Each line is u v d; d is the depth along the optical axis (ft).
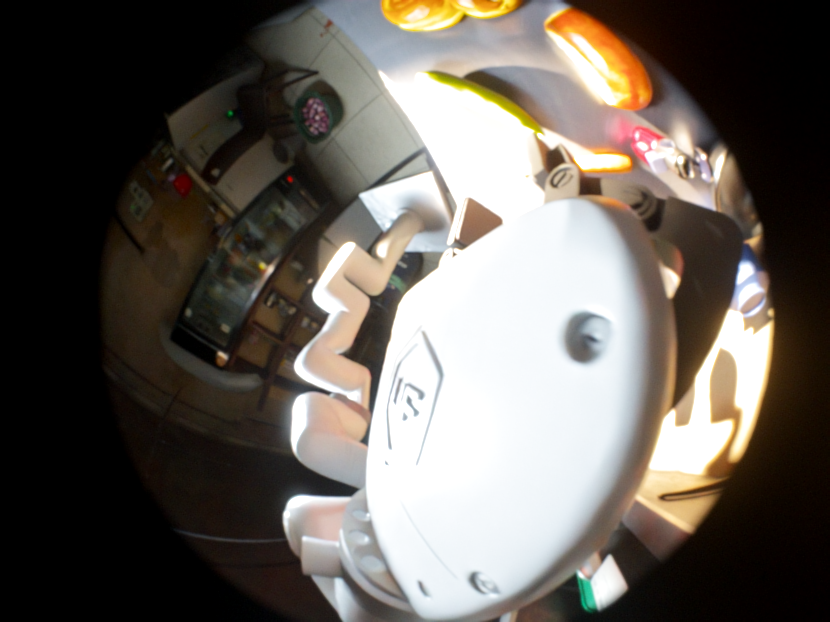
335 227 3.891
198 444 2.109
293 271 6.253
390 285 5.405
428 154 2.589
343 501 0.313
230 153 1.349
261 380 4.568
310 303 6.016
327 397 0.993
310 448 0.562
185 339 1.886
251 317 4.258
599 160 0.385
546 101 0.319
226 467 2.548
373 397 10.774
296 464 5.954
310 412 0.736
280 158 2.998
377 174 3.828
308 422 0.649
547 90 0.272
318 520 0.205
